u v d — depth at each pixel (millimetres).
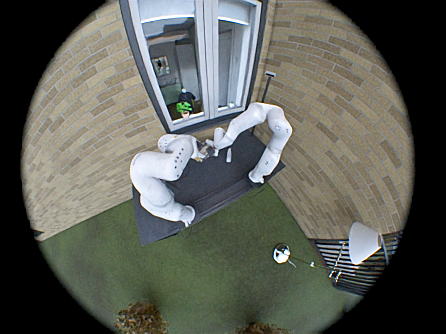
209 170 939
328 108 481
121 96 476
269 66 725
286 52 500
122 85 428
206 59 580
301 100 656
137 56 350
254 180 824
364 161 331
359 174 384
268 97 956
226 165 971
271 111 404
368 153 291
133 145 827
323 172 710
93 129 481
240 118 438
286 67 595
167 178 255
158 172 247
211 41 470
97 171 736
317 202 843
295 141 903
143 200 337
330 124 519
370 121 222
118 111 536
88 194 813
